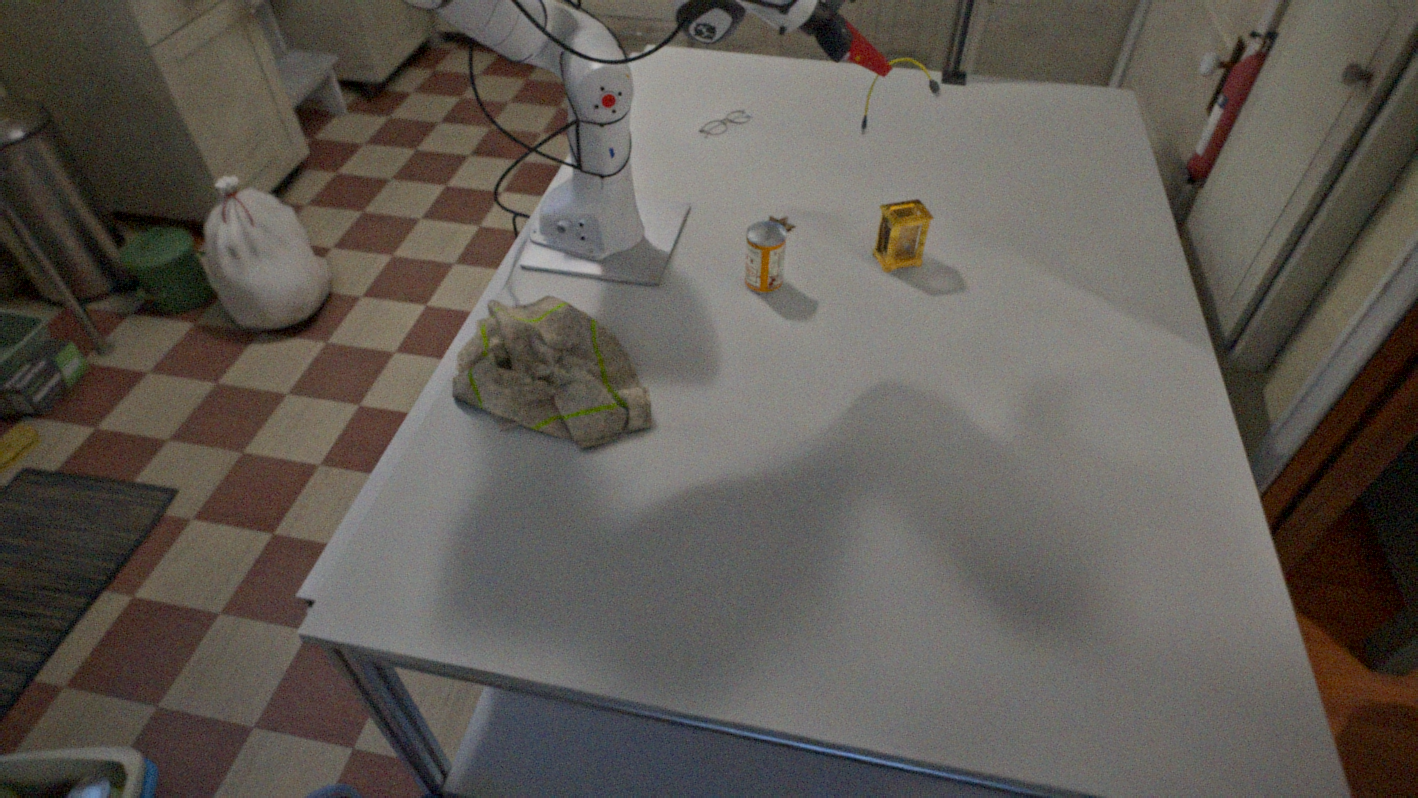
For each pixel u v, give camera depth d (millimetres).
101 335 2551
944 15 3520
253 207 2448
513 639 1059
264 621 1956
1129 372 1396
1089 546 1158
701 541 1162
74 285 2687
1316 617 1970
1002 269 1588
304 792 1693
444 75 3888
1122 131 1949
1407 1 1155
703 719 998
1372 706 1822
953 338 1453
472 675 1046
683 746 1526
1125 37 2697
